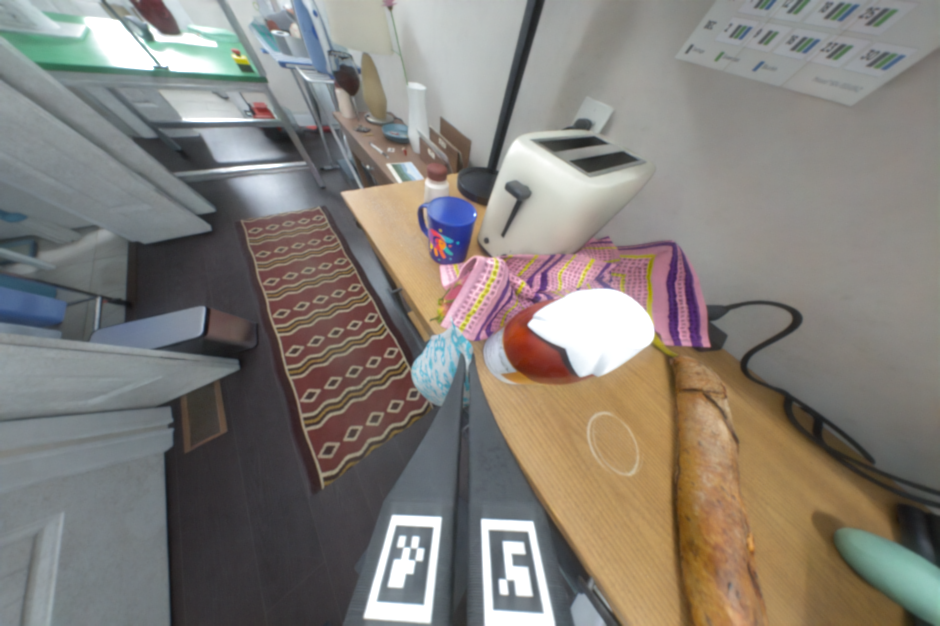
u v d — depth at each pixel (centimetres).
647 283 34.8
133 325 72.3
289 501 72.5
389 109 97.3
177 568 61.3
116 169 89.9
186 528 65.6
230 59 114.6
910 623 19.3
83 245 110.4
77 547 50.1
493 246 33.4
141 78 92.2
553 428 23.2
